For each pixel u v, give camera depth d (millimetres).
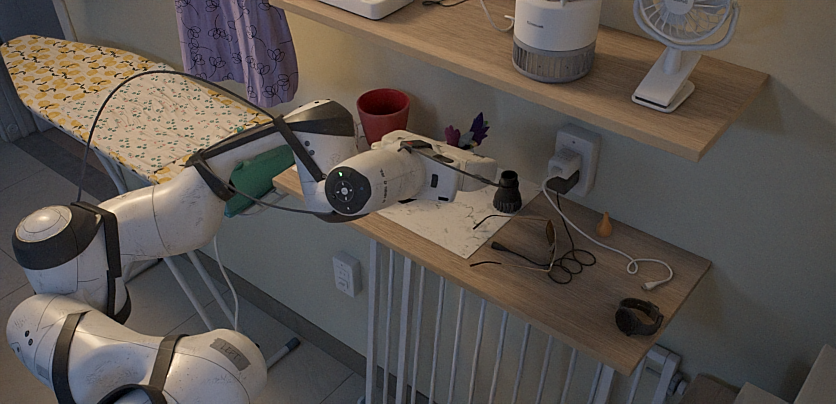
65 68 2068
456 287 1825
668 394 1481
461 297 1765
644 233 1364
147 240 1111
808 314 1239
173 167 1707
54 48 2159
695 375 1472
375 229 1385
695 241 1307
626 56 1121
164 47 2115
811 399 1001
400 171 1102
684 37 976
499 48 1147
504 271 1295
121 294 1113
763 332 1316
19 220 3002
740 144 1159
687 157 948
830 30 994
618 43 1152
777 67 1063
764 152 1141
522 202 1434
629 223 1380
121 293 1113
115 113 1886
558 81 1059
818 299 1213
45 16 3258
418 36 1181
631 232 1367
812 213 1143
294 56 1466
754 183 1178
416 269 1893
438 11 1249
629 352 1155
